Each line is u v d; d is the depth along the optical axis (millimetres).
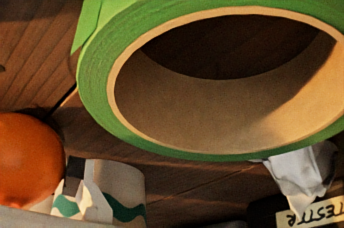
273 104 144
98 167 238
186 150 140
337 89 115
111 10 80
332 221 255
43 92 170
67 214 220
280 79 147
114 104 111
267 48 141
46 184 176
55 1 119
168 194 309
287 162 199
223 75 157
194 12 78
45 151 174
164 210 357
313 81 131
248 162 244
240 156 146
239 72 155
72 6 122
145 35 84
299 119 133
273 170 206
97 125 200
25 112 188
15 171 163
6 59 148
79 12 124
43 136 177
